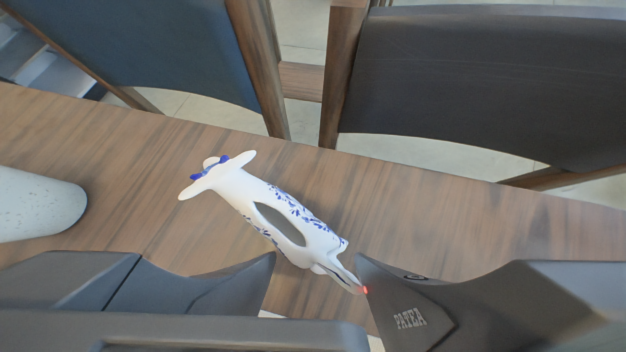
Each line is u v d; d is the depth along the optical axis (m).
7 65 0.969
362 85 0.194
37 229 0.184
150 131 0.247
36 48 0.996
